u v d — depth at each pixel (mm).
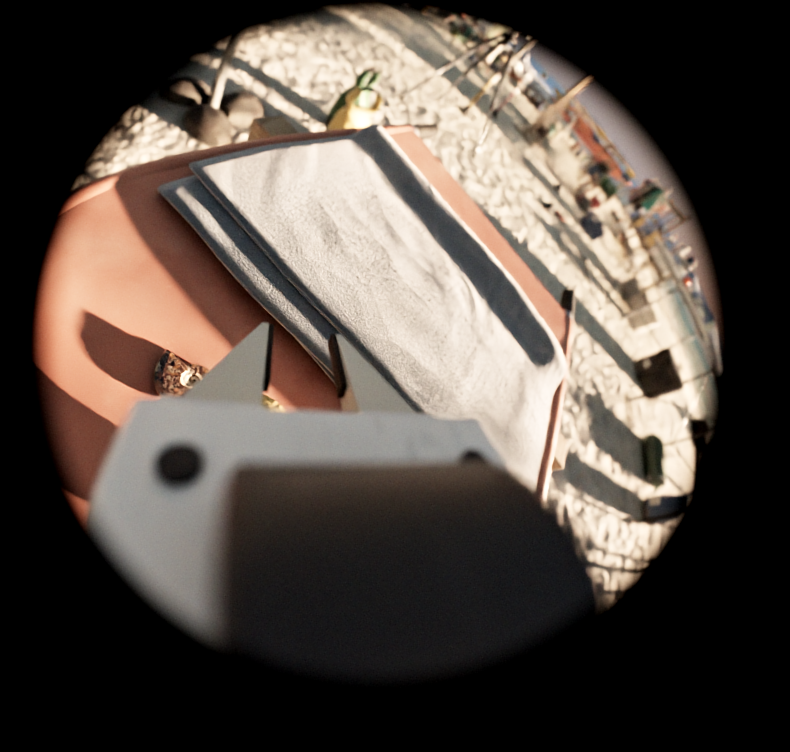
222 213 251
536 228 2607
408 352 301
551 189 3874
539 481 362
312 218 304
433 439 58
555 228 3029
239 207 256
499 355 394
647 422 2405
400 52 2889
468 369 346
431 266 388
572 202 4469
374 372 105
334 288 280
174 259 227
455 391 317
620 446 1846
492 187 2385
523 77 11227
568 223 3550
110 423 167
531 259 2186
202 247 245
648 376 2581
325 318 267
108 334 184
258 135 404
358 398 89
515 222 2333
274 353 249
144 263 213
